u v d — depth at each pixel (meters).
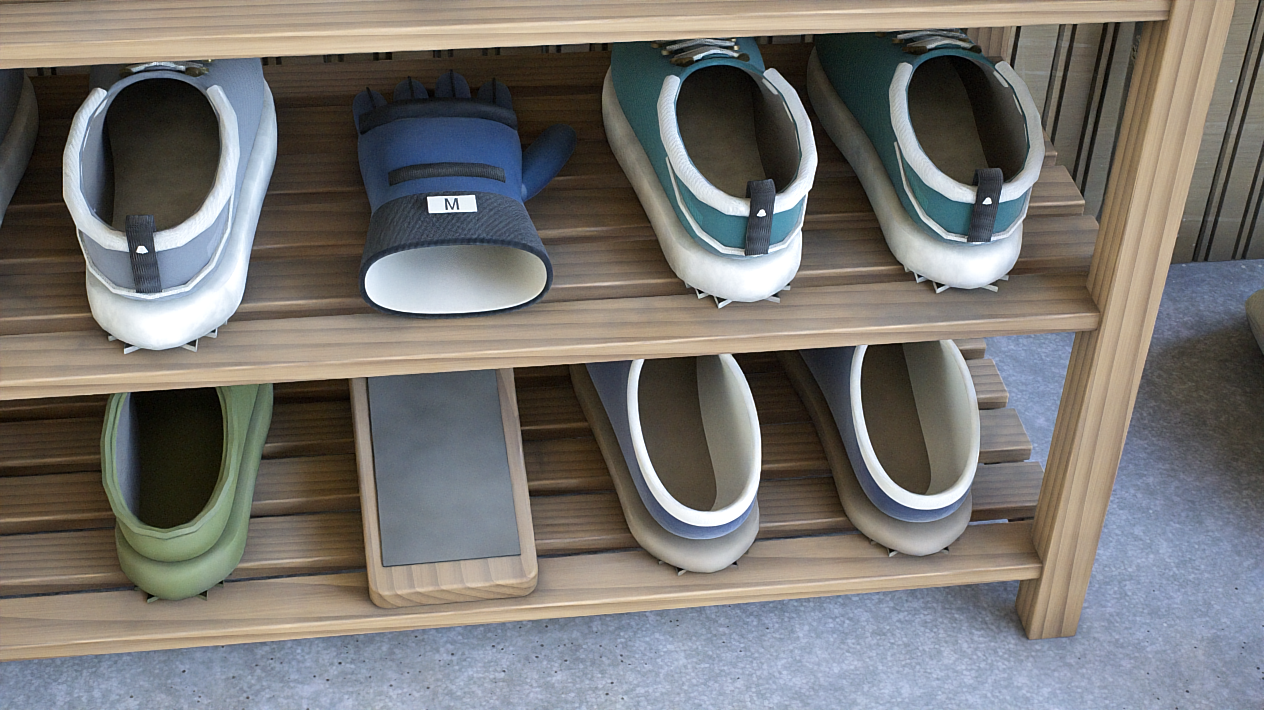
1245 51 1.590
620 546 1.331
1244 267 1.719
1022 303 1.188
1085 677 1.332
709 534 1.276
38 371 1.105
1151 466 1.506
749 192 1.125
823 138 1.328
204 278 1.108
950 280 1.186
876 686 1.319
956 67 1.348
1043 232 1.249
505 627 1.350
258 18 0.997
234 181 1.125
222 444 1.338
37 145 1.288
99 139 1.156
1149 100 1.090
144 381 1.110
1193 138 1.104
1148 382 1.588
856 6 1.029
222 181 1.093
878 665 1.334
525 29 1.004
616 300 1.176
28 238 1.205
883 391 1.426
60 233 1.211
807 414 1.442
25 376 1.101
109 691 1.291
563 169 1.287
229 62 1.219
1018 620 1.372
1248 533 1.450
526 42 1.009
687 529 1.272
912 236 1.191
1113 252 1.157
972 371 1.479
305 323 1.148
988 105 1.275
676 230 1.184
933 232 1.177
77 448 1.375
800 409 1.438
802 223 1.161
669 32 1.018
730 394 1.350
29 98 1.277
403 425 1.337
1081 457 1.251
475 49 1.485
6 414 1.409
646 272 1.200
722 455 1.358
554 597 1.277
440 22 1.000
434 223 1.134
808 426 1.422
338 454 1.484
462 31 1.000
